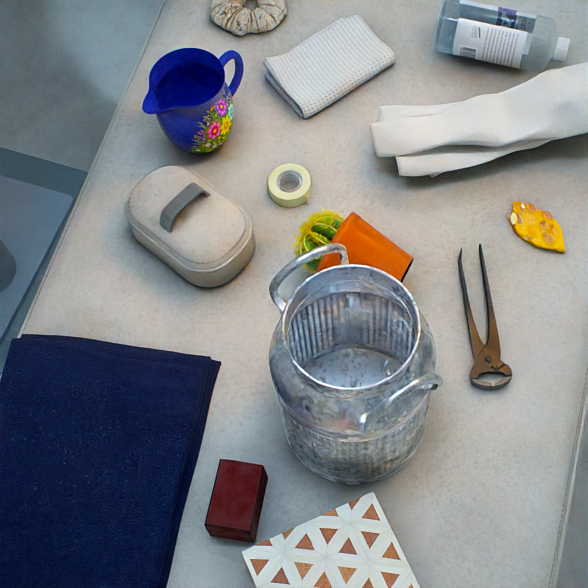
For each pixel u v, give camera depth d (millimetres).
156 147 1358
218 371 1214
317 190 1318
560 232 1274
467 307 1230
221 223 1219
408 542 1122
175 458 1149
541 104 1257
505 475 1153
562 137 1269
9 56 2234
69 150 2124
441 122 1276
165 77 1295
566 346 1222
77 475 1147
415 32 1423
